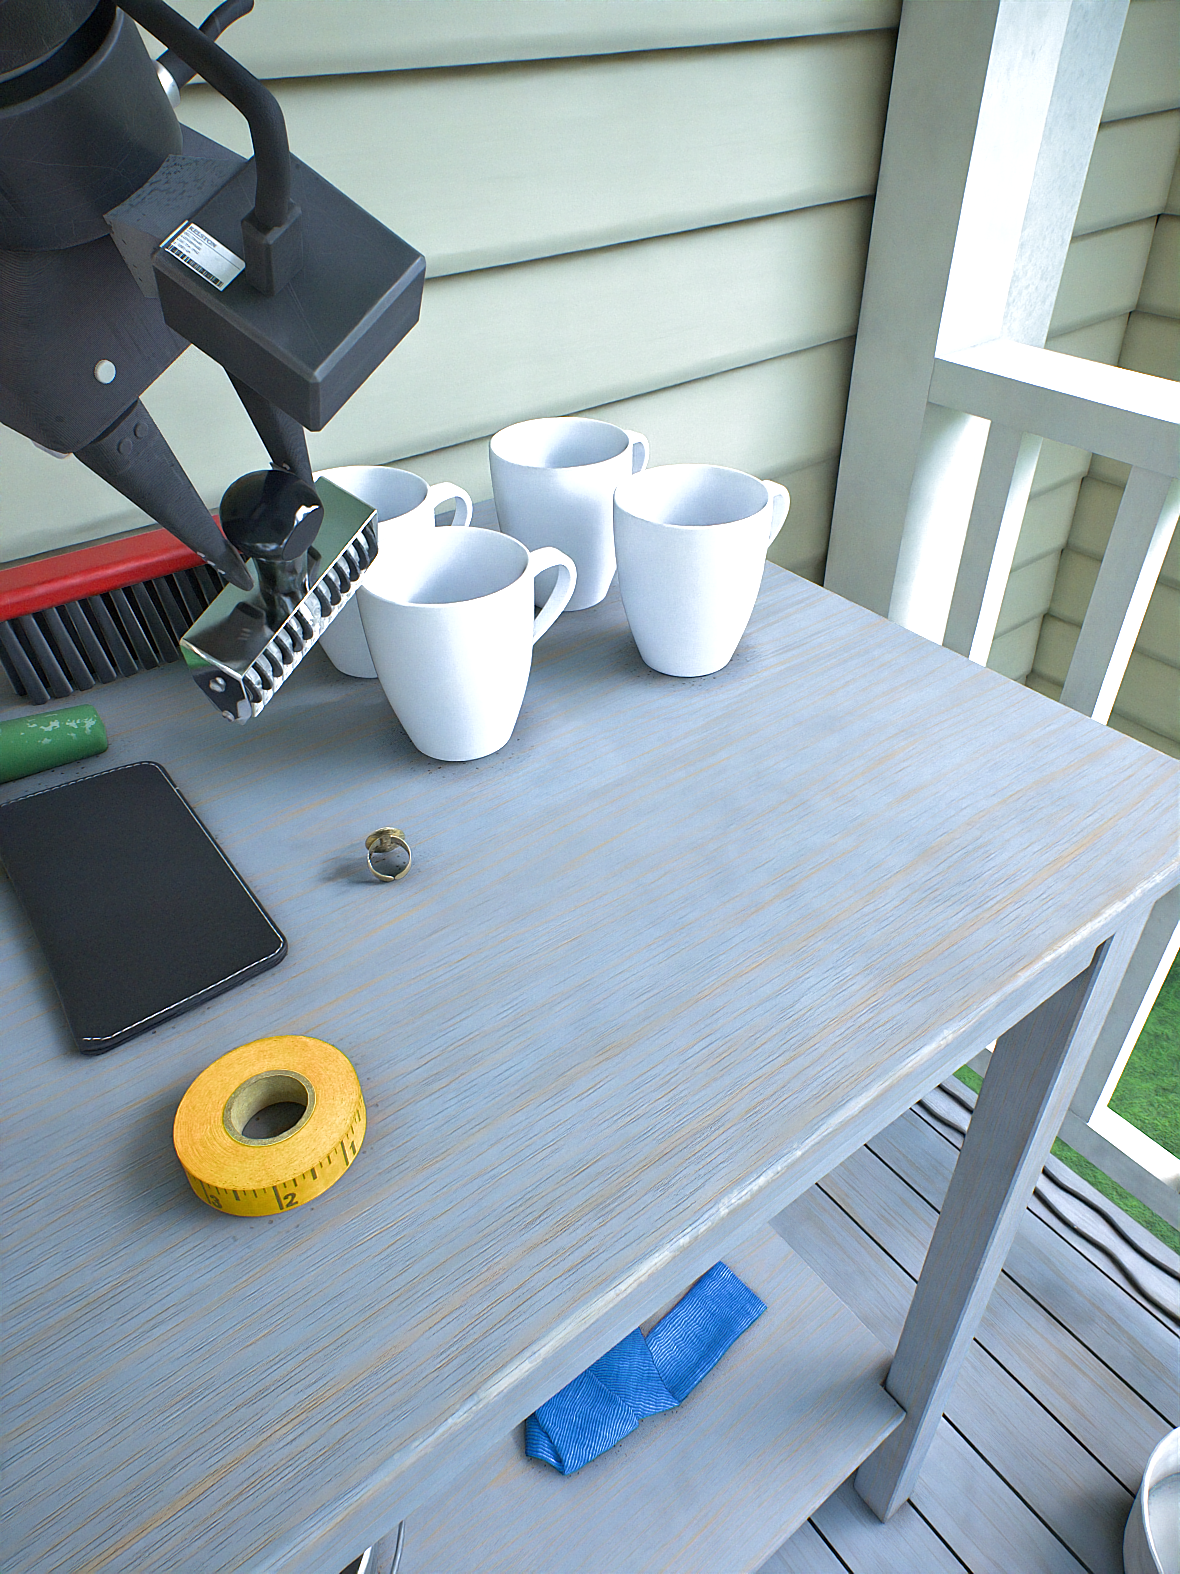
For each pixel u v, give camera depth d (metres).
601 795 0.534
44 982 0.441
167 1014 0.420
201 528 0.340
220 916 0.460
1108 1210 1.304
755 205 0.872
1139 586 0.921
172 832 0.504
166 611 0.628
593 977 0.439
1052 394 0.882
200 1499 0.295
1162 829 0.508
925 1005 0.426
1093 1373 1.159
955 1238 0.771
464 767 0.553
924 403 0.980
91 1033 0.412
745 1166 0.370
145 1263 0.347
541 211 0.762
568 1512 0.869
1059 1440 1.109
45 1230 0.357
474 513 0.803
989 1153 0.703
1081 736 0.568
